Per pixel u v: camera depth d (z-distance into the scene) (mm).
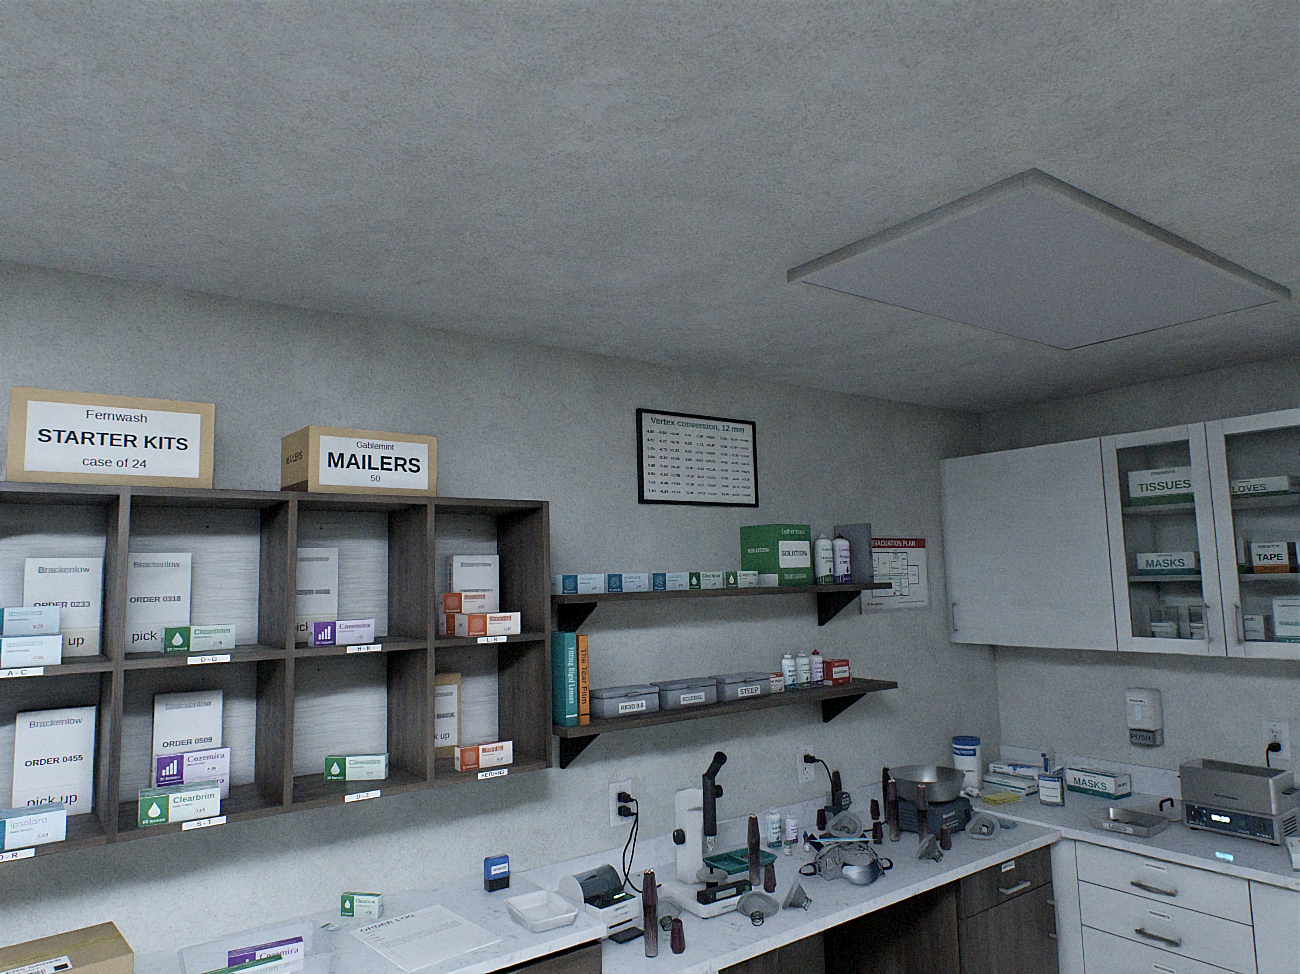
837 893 2325
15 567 1748
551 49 1132
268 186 1497
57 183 1466
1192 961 2545
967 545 3509
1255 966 2418
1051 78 1229
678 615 2747
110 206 1558
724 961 1967
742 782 2833
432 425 2320
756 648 2929
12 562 1746
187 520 1940
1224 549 2764
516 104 1260
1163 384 3245
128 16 1045
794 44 1135
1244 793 2643
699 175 1498
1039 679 3585
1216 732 3053
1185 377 3184
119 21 1053
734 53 1151
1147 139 1413
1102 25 1112
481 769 2042
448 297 2103
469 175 1476
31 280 1822
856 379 3115
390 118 1289
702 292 2116
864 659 3246
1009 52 1165
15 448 1579
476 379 2412
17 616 1643
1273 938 2387
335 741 2080
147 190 1500
